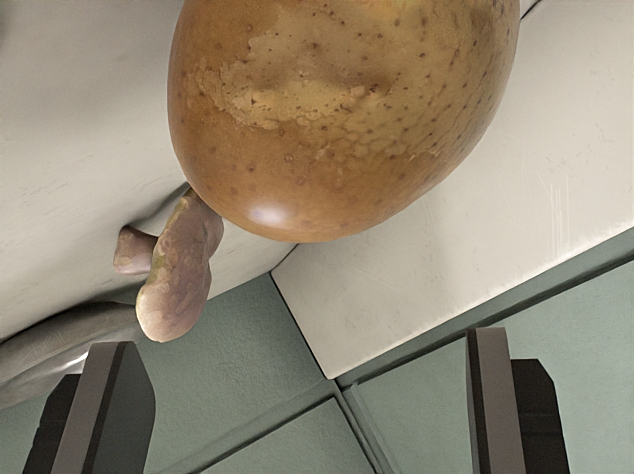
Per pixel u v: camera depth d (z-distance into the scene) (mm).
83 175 254
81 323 402
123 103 220
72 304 408
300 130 148
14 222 262
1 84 180
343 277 546
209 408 628
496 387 140
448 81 152
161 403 619
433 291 463
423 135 155
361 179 152
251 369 648
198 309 320
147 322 304
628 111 309
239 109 149
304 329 629
